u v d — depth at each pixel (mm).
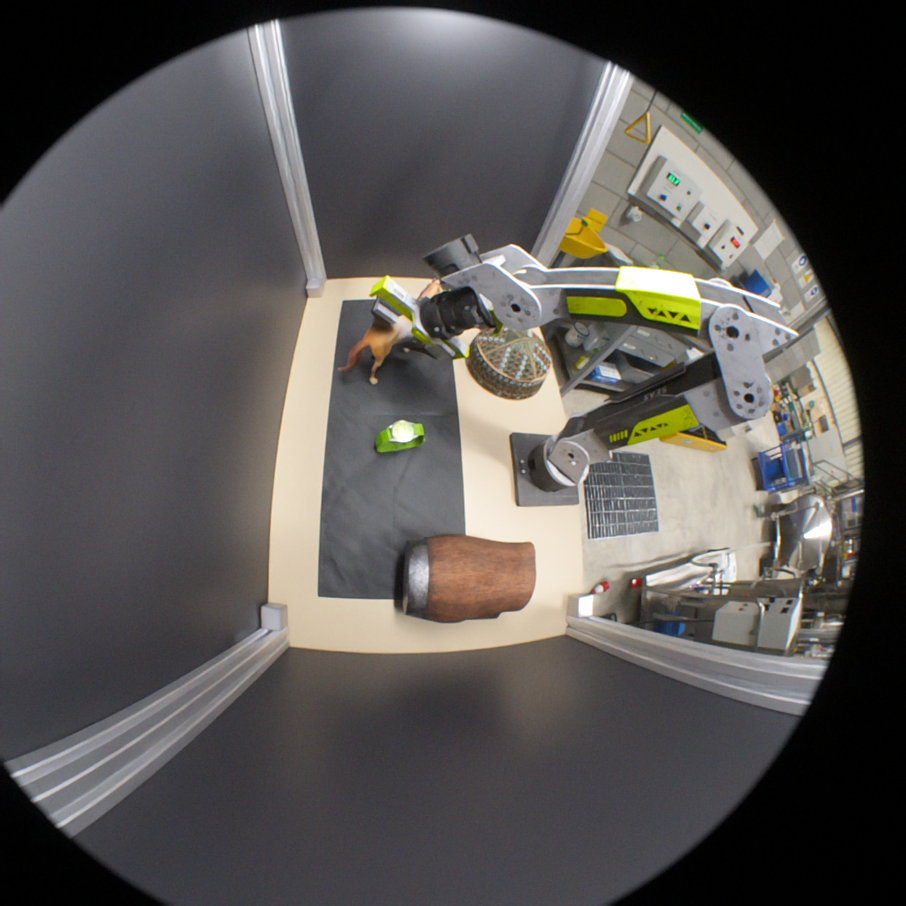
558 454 357
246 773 111
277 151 211
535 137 167
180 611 204
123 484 149
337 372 515
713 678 93
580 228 555
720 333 77
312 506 457
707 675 104
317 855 51
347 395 503
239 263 260
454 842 62
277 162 234
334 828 75
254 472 390
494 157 238
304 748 159
